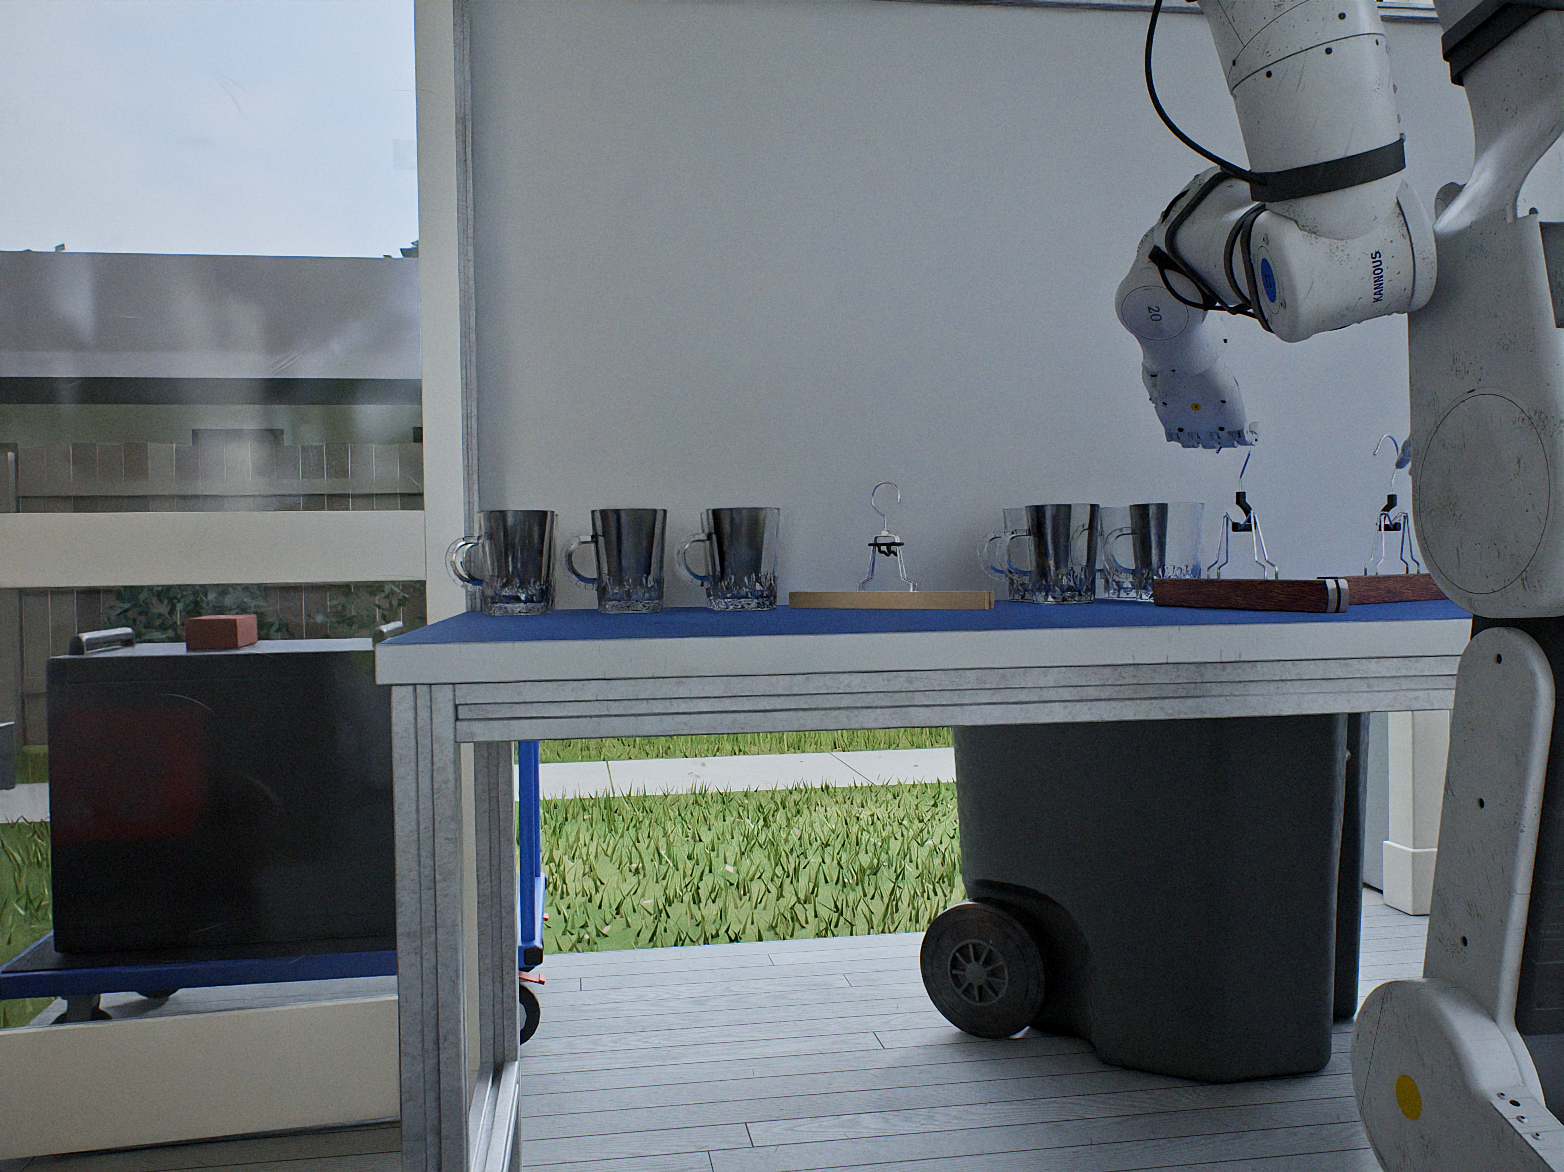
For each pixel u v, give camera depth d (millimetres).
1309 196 828
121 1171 1964
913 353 1884
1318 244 836
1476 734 899
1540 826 856
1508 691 866
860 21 1865
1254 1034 2214
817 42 1858
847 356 1872
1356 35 799
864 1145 2010
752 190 1850
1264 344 1954
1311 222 835
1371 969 2818
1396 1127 940
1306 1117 2083
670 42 1831
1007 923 2413
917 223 1882
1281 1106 2126
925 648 1107
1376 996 962
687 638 1081
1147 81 875
